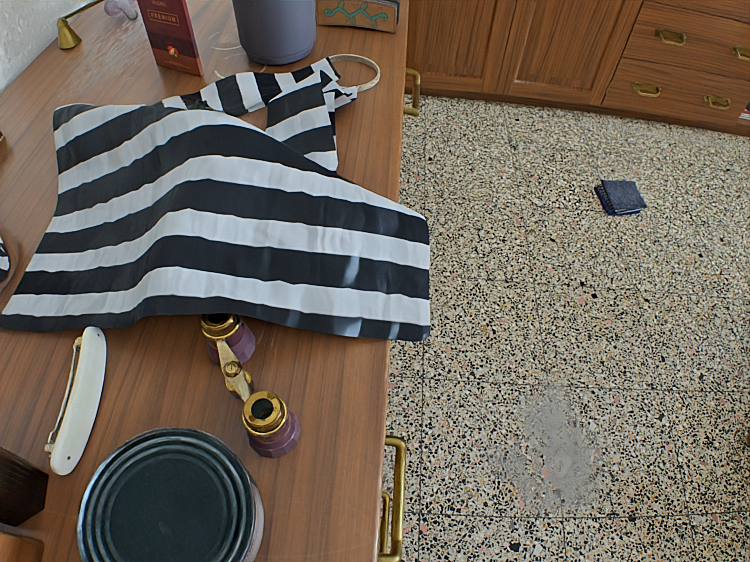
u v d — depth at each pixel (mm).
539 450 1085
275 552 219
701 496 1013
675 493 1020
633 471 1054
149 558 189
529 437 1104
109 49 501
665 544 951
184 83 456
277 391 270
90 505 199
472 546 958
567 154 1739
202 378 273
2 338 281
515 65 1720
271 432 224
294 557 218
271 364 280
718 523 973
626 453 1080
